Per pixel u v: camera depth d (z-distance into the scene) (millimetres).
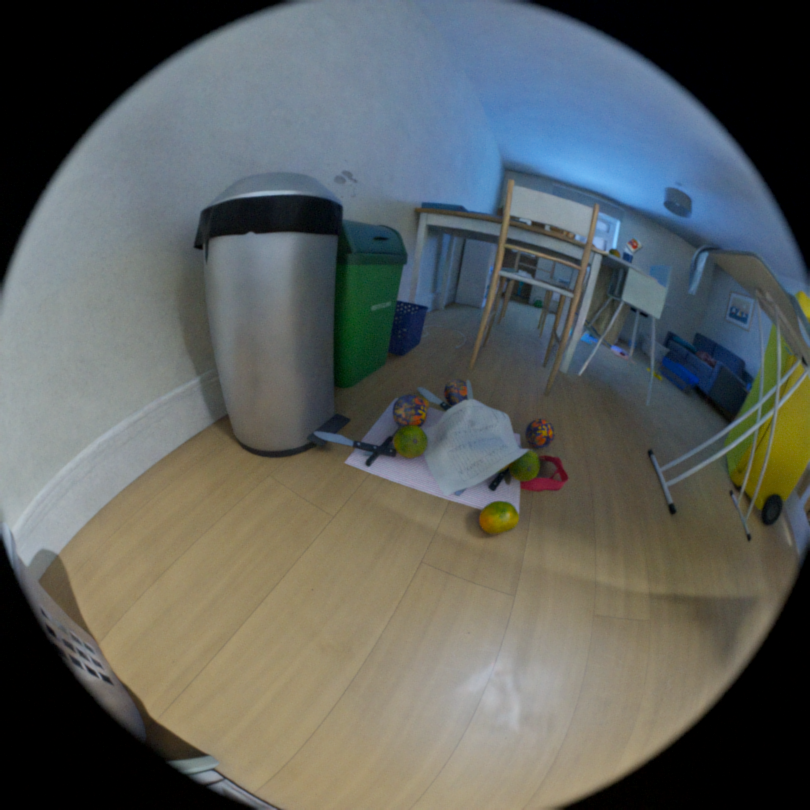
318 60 237
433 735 163
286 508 478
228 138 289
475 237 1733
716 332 2013
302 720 159
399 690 231
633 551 429
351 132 596
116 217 176
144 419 422
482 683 240
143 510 358
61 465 189
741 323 1322
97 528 254
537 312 3257
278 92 273
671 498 546
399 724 179
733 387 1393
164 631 189
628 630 265
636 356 2562
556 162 2086
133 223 226
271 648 250
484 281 2392
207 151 271
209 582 305
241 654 223
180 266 399
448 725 178
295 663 240
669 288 2610
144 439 430
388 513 510
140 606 197
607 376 1489
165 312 413
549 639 294
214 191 367
